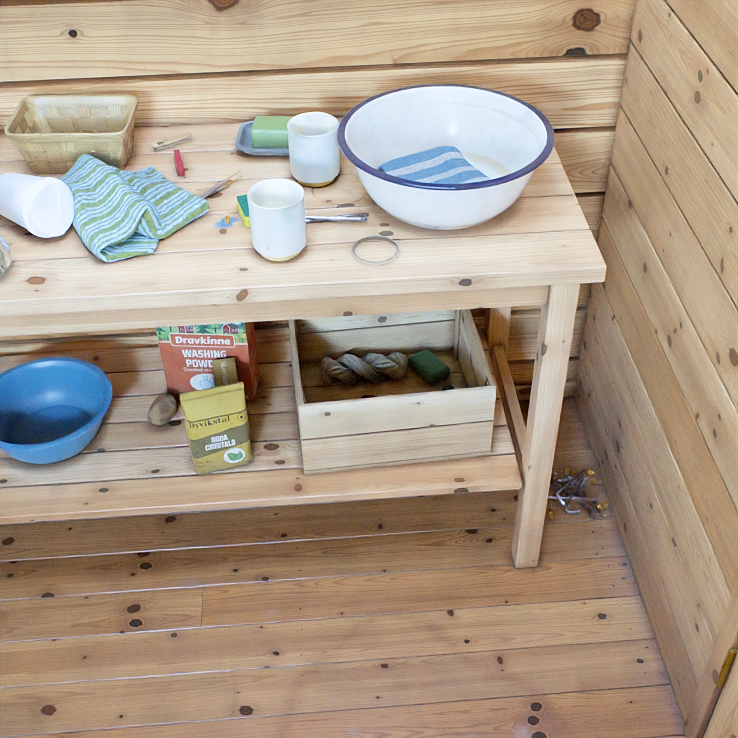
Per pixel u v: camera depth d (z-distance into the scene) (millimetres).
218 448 1789
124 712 1732
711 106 1429
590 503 2073
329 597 1906
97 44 1697
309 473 1817
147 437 1894
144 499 1779
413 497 2094
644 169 1729
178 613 1883
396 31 1724
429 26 1722
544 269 1459
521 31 1741
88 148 1632
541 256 1483
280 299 1454
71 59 1711
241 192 1628
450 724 1708
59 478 1819
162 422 1893
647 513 1828
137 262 1484
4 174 1544
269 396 1975
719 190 1419
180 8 1669
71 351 2122
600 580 1928
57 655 1818
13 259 1494
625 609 1878
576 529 2022
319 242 1518
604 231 1987
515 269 1460
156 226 1512
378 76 1774
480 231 1535
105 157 1648
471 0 1699
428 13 1707
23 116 1688
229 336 1857
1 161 1715
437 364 1984
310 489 1792
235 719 1720
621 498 1983
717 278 1447
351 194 1619
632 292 1836
